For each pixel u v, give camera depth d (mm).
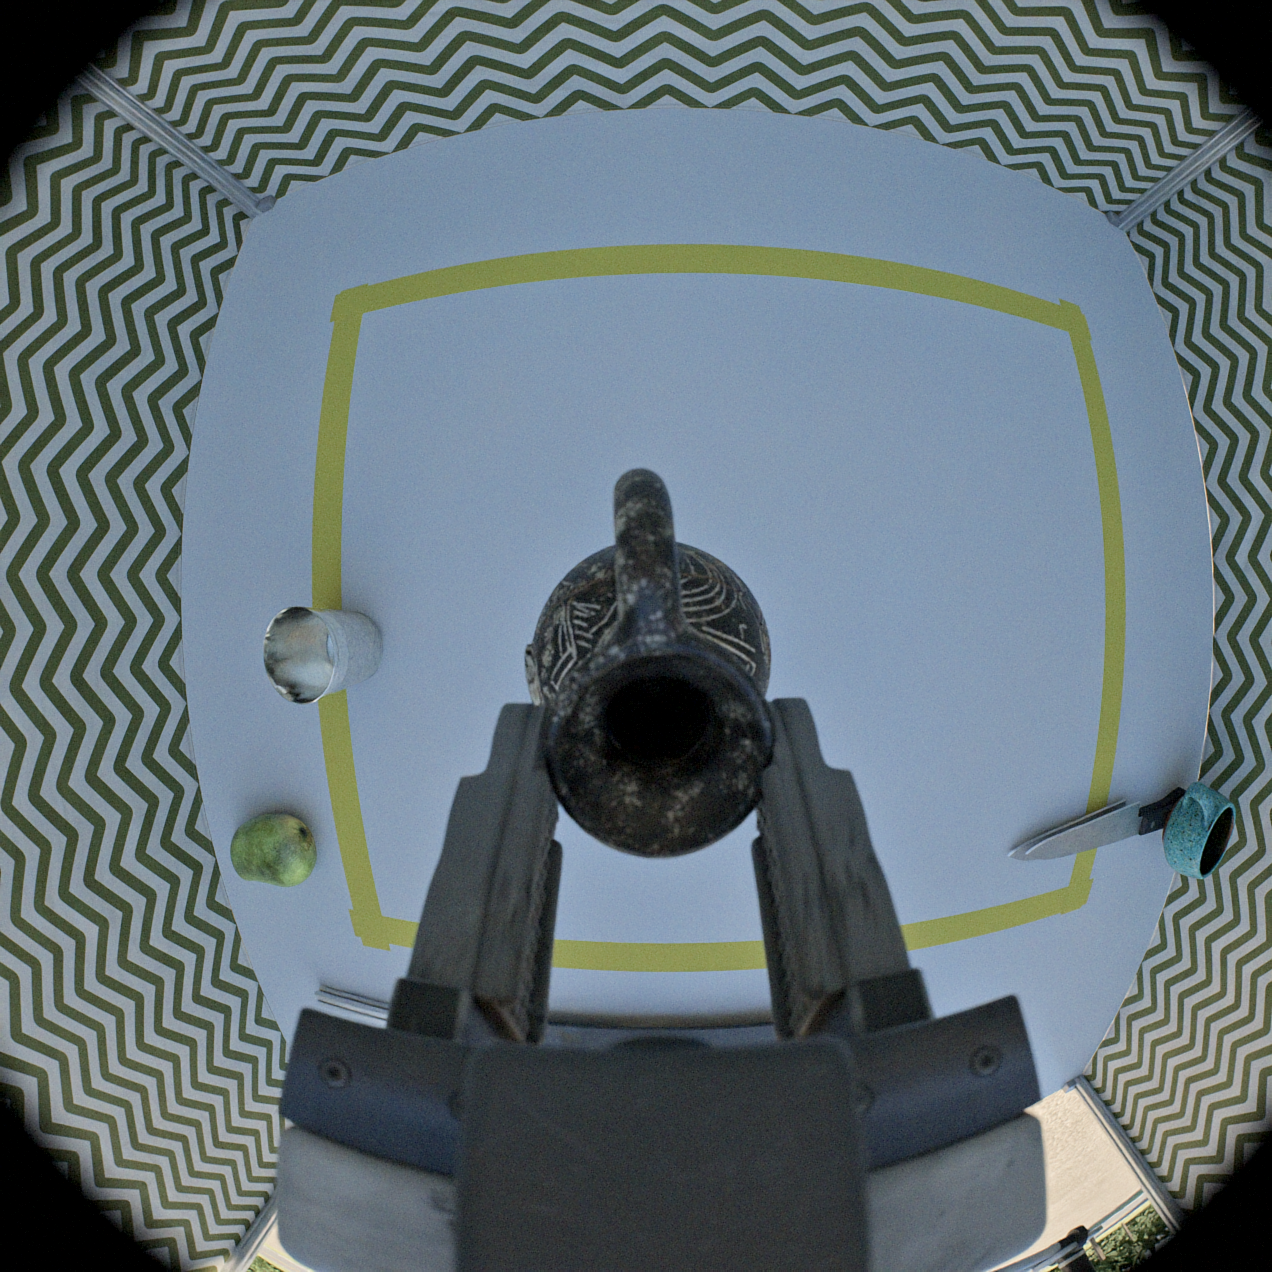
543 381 444
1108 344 414
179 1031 309
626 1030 443
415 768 465
